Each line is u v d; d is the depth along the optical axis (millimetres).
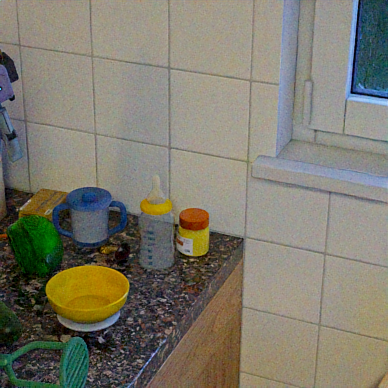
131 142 1775
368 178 1596
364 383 1793
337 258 1705
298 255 1734
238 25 1596
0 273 1644
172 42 1657
